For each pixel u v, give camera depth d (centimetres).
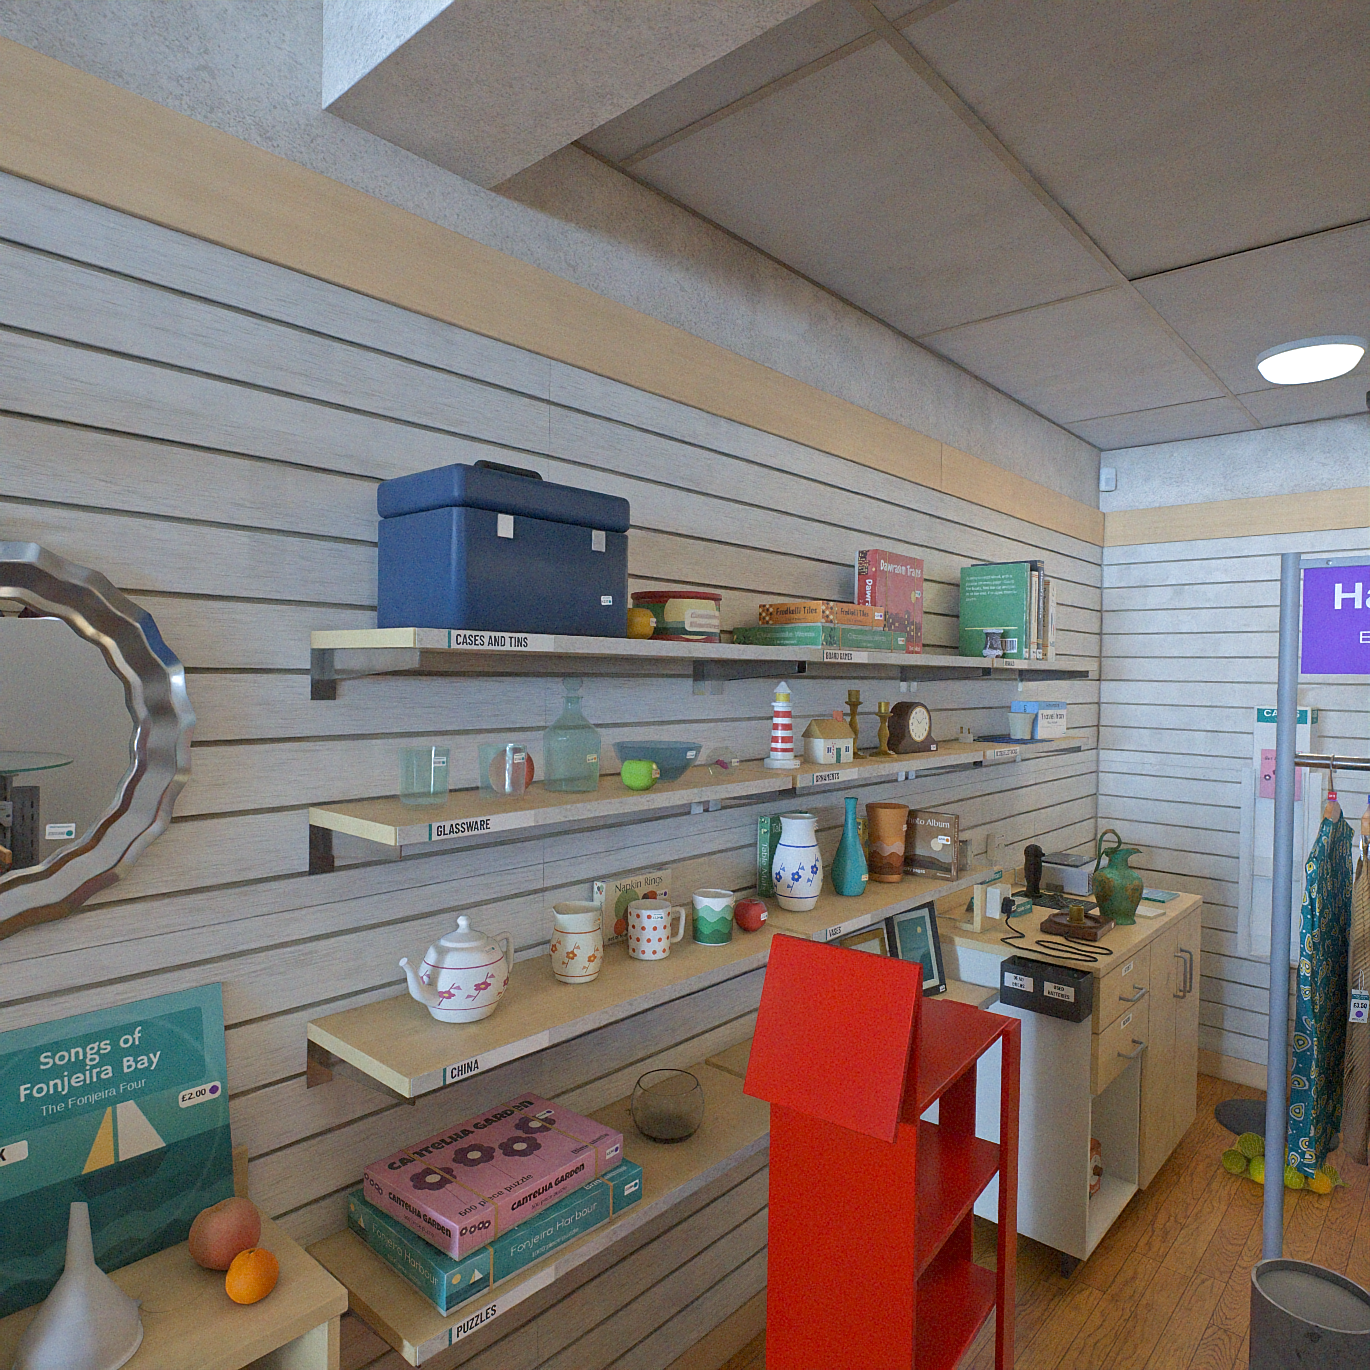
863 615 208.1
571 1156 142.0
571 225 173.0
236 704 127.4
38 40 110.1
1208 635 371.0
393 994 146.7
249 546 128.2
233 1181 123.6
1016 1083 167.0
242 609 127.7
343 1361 141.7
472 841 157.3
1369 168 176.9
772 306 220.5
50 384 110.3
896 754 232.0
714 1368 209.4
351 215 137.1
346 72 131.3
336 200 135.3
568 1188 139.8
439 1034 131.7
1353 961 154.1
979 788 310.5
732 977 213.9
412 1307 123.9
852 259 218.4
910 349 271.5
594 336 173.9
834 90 155.3
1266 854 323.8
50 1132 109.8
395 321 144.2
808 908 202.8
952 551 291.2
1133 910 277.3
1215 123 163.1
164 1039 120.2
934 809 286.0
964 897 300.0
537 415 165.7
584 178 175.1
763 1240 223.5
